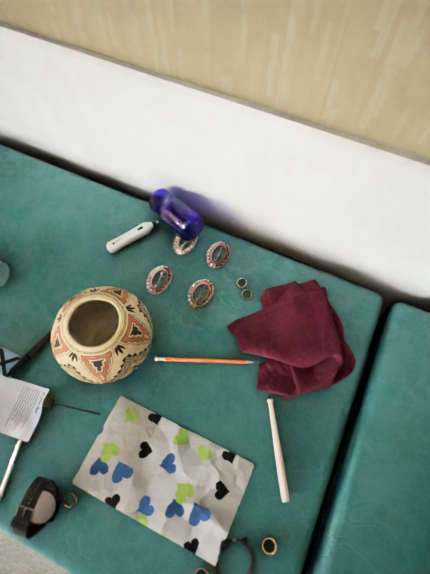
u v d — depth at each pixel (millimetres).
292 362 721
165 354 752
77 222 883
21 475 666
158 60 613
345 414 709
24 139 991
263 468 668
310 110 570
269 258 843
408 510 640
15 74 786
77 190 923
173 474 663
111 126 792
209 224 946
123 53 632
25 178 939
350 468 673
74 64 690
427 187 583
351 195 664
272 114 592
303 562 620
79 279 821
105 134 824
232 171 746
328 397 719
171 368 741
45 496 638
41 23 654
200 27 536
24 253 849
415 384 726
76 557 616
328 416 705
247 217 852
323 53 493
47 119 871
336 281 820
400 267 768
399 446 681
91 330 762
